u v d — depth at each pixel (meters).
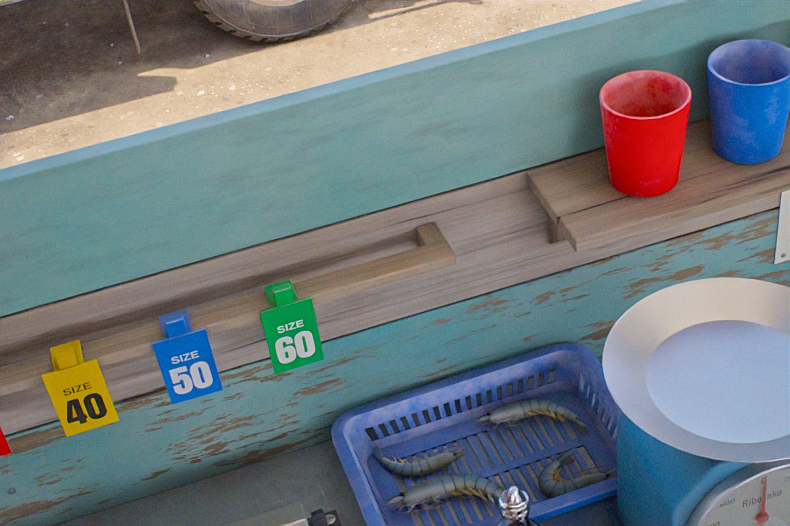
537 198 1.338
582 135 1.305
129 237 1.214
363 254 1.312
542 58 1.234
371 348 1.394
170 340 1.217
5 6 4.228
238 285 1.288
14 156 3.516
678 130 1.204
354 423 1.416
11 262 1.191
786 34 1.307
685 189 1.256
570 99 1.273
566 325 1.464
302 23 3.789
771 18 1.288
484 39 3.708
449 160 1.273
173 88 3.697
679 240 1.437
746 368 1.158
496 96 1.244
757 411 1.117
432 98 1.223
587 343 1.493
